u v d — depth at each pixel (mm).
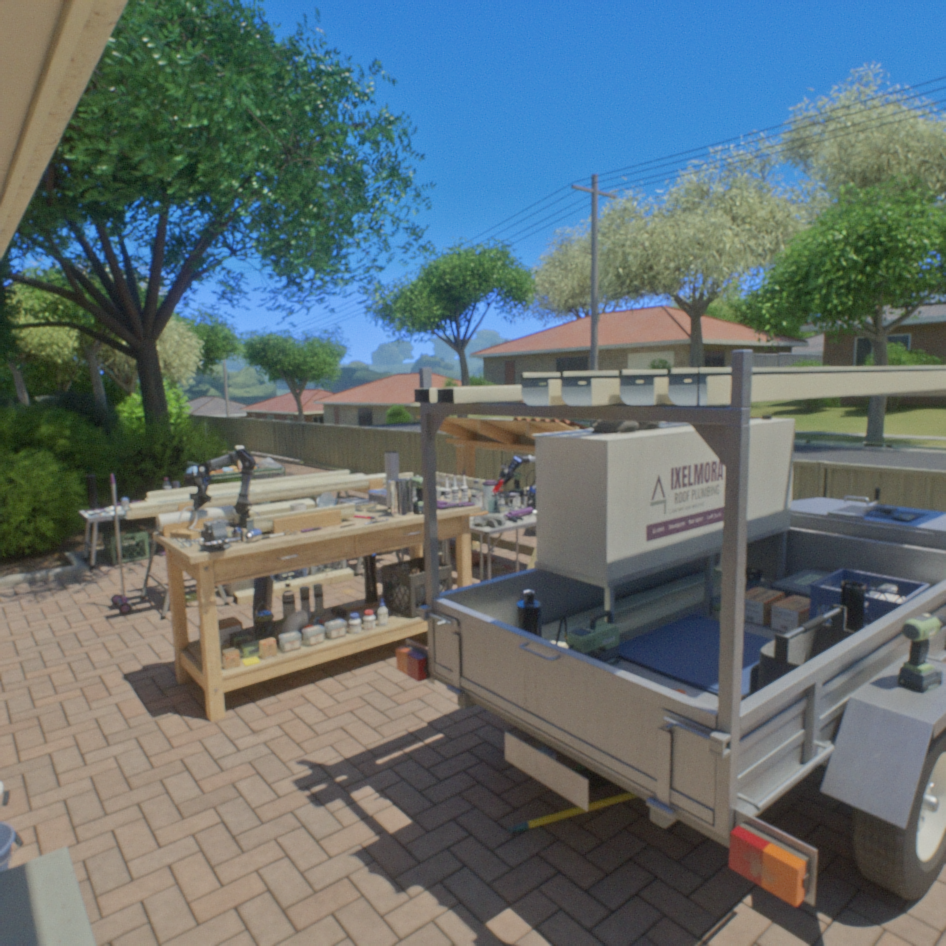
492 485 4955
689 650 2743
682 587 3456
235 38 7554
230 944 2016
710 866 2291
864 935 1995
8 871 1138
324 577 5603
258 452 16371
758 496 3350
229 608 5085
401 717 3372
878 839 1984
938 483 5243
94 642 4461
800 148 38459
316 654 3711
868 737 1974
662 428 3072
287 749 3091
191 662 3605
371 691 3658
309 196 9189
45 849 2452
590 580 2725
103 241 9394
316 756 3027
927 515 3461
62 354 16995
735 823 1666
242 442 17190
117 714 3461
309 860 2364
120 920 2117
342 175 9588
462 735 3182
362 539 3819
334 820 2577
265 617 3732
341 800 2702
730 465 1548
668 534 2890
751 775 1748
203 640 3316
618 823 2523
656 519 2825
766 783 1822
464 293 26263
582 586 3146
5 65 1101
